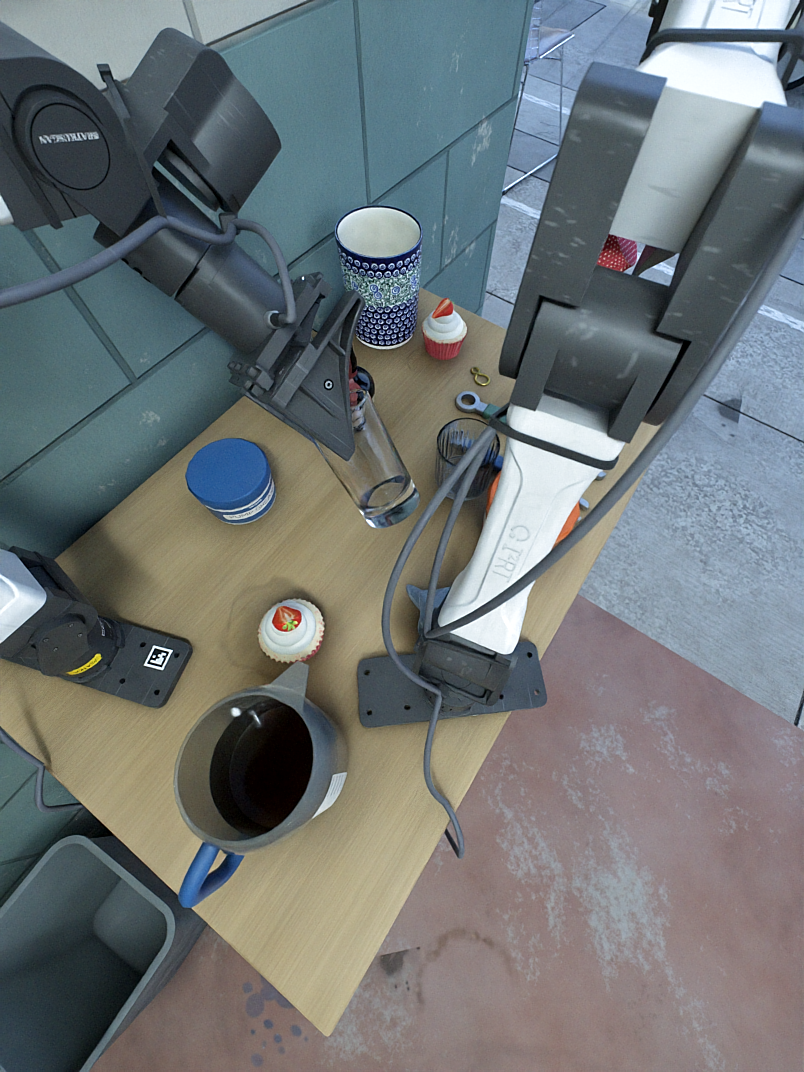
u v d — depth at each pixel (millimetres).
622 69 170
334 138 591
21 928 817
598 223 187
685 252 205
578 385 233
